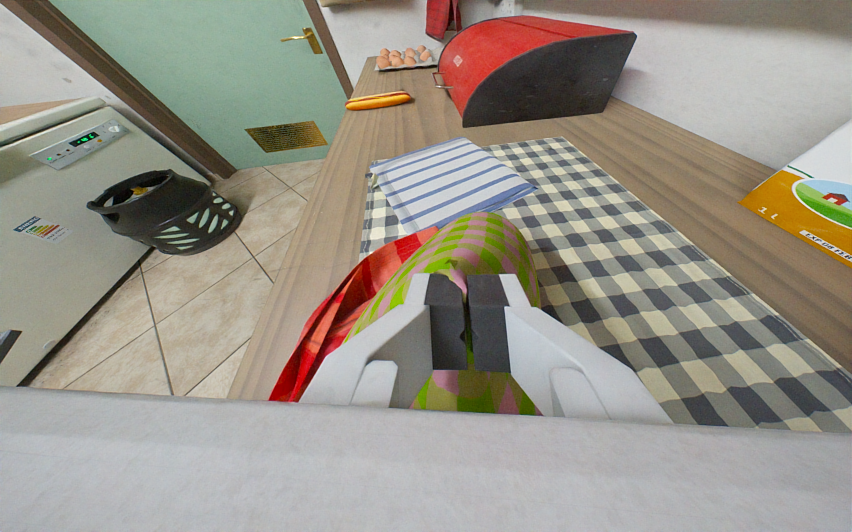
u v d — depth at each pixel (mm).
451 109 518
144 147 1169
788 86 278
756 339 161
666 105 418
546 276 207
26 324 750
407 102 572
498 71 368
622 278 201
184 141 1331
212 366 740
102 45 1042
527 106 420
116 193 971
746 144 325
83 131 971
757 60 298
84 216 922
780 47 277
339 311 194
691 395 143
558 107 428
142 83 1172
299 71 1229
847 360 150
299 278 225
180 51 1096
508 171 319
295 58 1182
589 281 201
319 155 1643
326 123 1470
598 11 516
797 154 282
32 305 768
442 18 996
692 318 174
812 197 204
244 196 1405
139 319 873
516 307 57
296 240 261
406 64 797
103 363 769
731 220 239
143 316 881
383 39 1095
